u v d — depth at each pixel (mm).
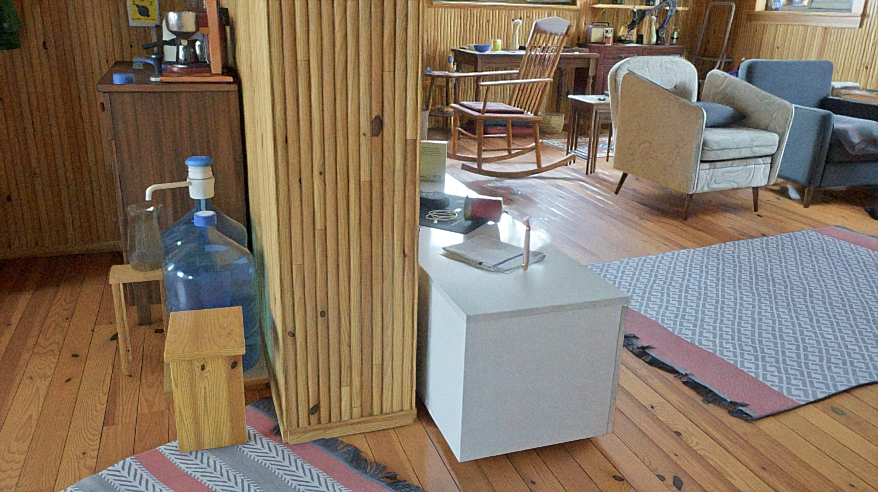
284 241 1737
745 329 2689
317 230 1757
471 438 1808
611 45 6725
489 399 1788
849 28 5901
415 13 1666
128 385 2180
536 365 1803
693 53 7511
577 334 1815
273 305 2026
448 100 6360
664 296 2972
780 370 2390
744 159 4056
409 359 1965
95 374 2238
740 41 7045
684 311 2830
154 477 1764
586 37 6906
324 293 1817
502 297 1796
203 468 1803
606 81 6809
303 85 1633
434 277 1913
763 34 6763
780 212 4290
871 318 2826
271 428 1980
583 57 6366
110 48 3038
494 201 2361
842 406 2195
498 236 2267
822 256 3524
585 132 6655
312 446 1902
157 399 2110
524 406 1832
